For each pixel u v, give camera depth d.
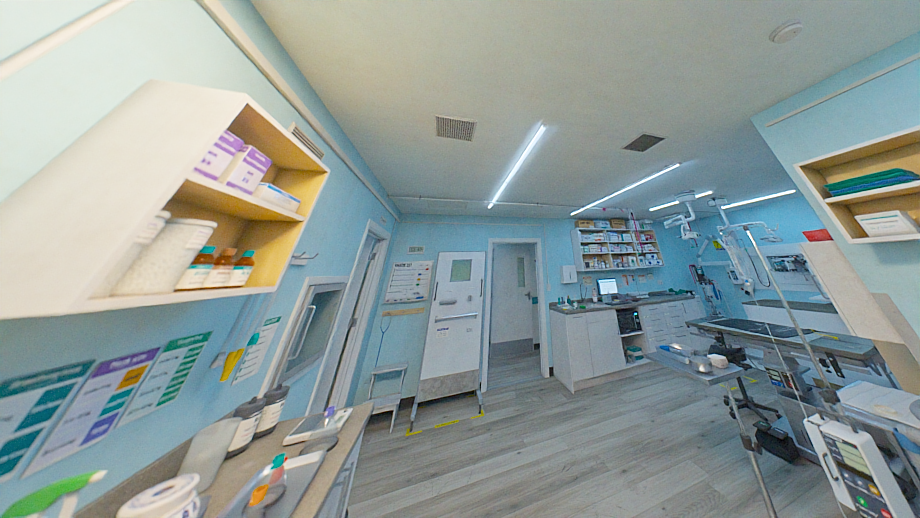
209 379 0.869
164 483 0.541
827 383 0.951
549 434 2.199
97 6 0.501
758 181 3.058
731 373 1.272
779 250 4.083
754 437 2.040
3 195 0.425
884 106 1.132
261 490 0.642
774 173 2.795
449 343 2.928
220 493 0.711
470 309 3.183
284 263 0.916
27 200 0.435
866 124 1.176
